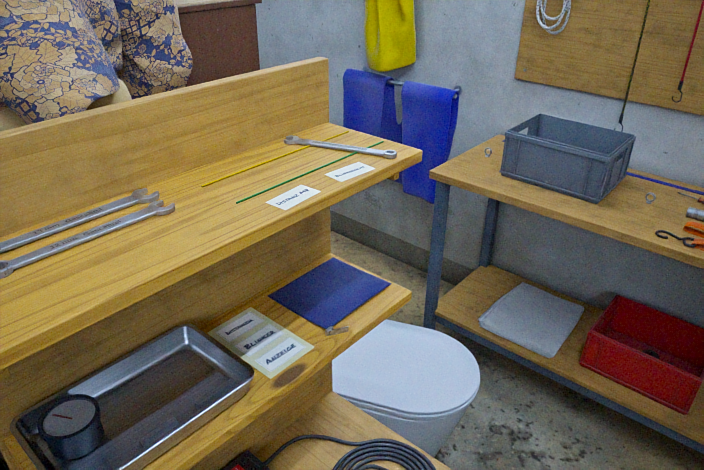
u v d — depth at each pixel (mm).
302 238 831
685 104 1805
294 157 666
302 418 994
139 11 1437
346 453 921
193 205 551
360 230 3144
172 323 689
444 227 2092
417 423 1528
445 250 2774
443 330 2508
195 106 609
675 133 1872
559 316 2214
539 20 1976
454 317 2245
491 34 2187
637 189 1855
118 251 473
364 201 3032
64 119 509
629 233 1585
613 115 1990
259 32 3088
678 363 1995
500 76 2230
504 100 2258
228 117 650
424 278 2877
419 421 1522
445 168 1998
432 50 2395
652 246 1545
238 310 757
